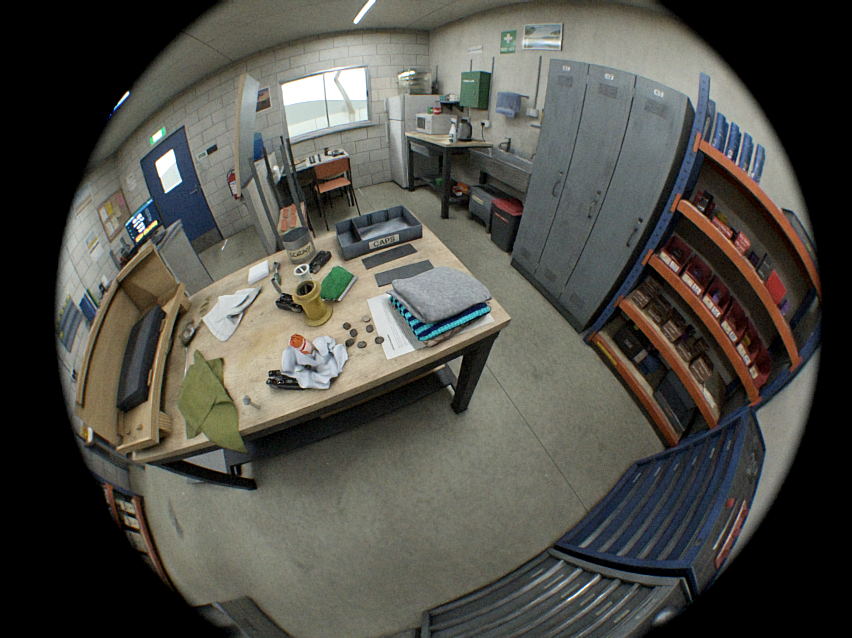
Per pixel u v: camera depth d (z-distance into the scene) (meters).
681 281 0.781
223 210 2.328
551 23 0.665
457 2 0.804
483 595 0.538
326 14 0.719
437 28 1.551
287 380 0.475
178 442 0.315
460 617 0.383
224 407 0.419
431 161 3.072
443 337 0.568
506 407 1.305
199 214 2.081
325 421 1.023
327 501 0.911
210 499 0.694
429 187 3.323
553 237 1.532
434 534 0.845
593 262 1.300
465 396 1.074
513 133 1.841
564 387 1.375
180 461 0.428
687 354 0.855
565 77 0.767
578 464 1.050
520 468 1.071
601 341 1.438
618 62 0.579
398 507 0.935
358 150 2.901
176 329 0.558
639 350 1.233
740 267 0.409
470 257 2.182
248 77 0.600
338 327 0.603
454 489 1.009
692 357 0.894
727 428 0.360
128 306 0.379
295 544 0.697
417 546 0.797
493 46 1.280
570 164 1.130
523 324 1.698
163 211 1.562
